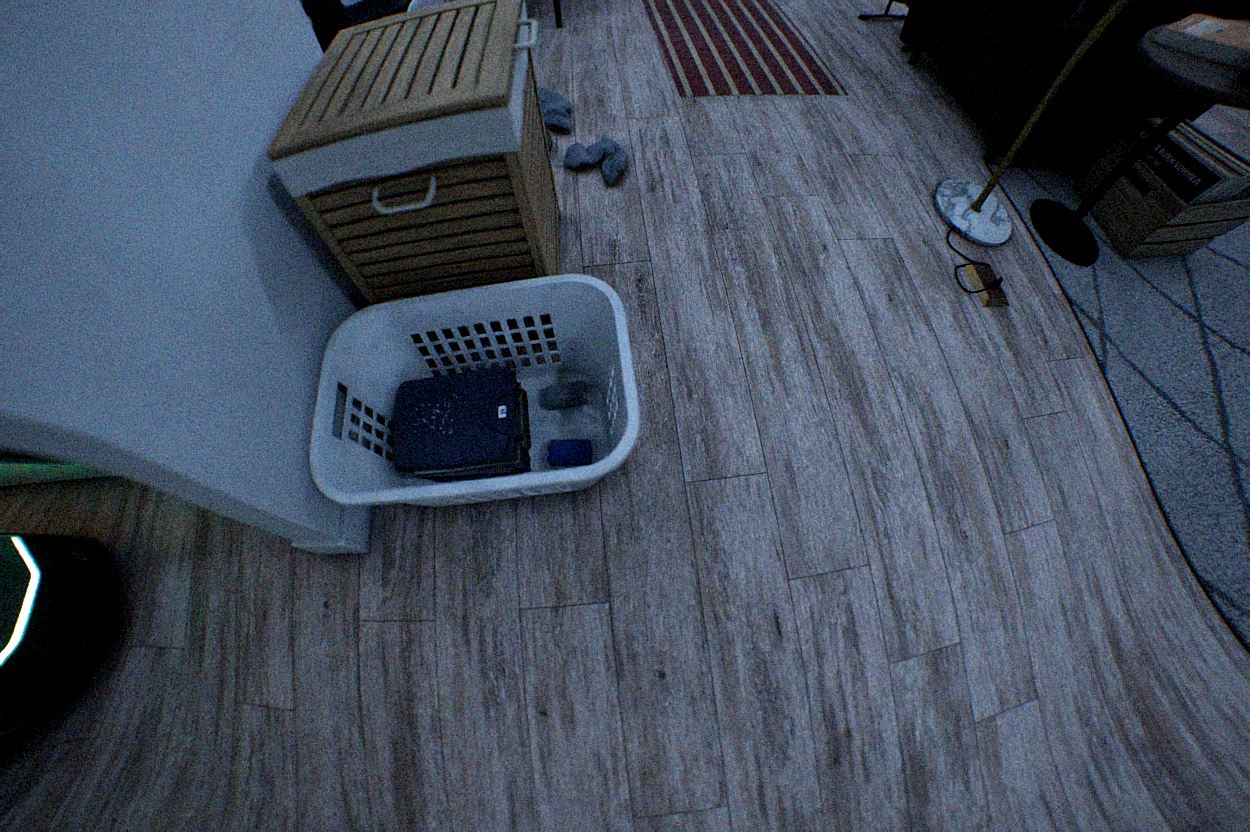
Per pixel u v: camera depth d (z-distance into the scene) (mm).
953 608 866
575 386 1028
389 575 919
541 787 752
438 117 601
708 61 1665
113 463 427
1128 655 783
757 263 1234
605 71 1646
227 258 591
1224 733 720
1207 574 840
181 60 469
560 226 1299
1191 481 938
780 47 1730
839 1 2007
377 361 945
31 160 332
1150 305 1186
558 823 721
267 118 660
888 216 1313
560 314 949
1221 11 933
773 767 761
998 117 1278
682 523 962
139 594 868
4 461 713
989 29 1199
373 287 900
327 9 1670
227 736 749
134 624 837
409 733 786
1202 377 1070
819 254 1248
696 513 970
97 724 751
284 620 868
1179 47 826
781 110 1530
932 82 1676
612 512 974
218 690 789
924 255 1251
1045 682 779
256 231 661
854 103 1566
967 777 716
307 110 617
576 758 777
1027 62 1095
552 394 1022
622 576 920
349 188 685
